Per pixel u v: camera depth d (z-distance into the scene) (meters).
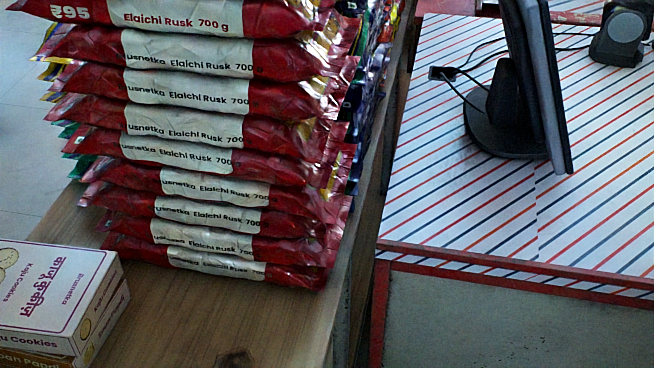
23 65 2.981
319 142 0.874
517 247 1.000
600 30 1.447
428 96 1.323
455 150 1.186
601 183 1.113
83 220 1.182
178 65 0.797
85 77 0.844
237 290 1.054
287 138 0.842
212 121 0.849
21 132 2.585
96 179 0.969
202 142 0.886
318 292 1.050
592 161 1.159
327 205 0.941
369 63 1.129
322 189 0.951
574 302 0.996
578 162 1.157
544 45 0.920
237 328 0.997
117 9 0.765
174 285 1.063
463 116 1.268
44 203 2.266
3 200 2.279
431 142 1.205
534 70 0.991
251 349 0.968
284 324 1.002
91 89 0.855
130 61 0.812
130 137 0.907
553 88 0.966
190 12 0.747
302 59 0.757
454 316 1.078
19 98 2.772
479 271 0.984
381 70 1.280
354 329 1.683
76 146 0.948
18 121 2.643
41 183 2.347
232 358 0.955
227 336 0.986
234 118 0.849
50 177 2.373
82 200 1.018
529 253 0.990
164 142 0.902
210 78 0.818
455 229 1.031
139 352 0.966
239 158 0.884
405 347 1.164
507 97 1.174
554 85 0.961
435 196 1.091
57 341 0.881
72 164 2.429
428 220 1.047
